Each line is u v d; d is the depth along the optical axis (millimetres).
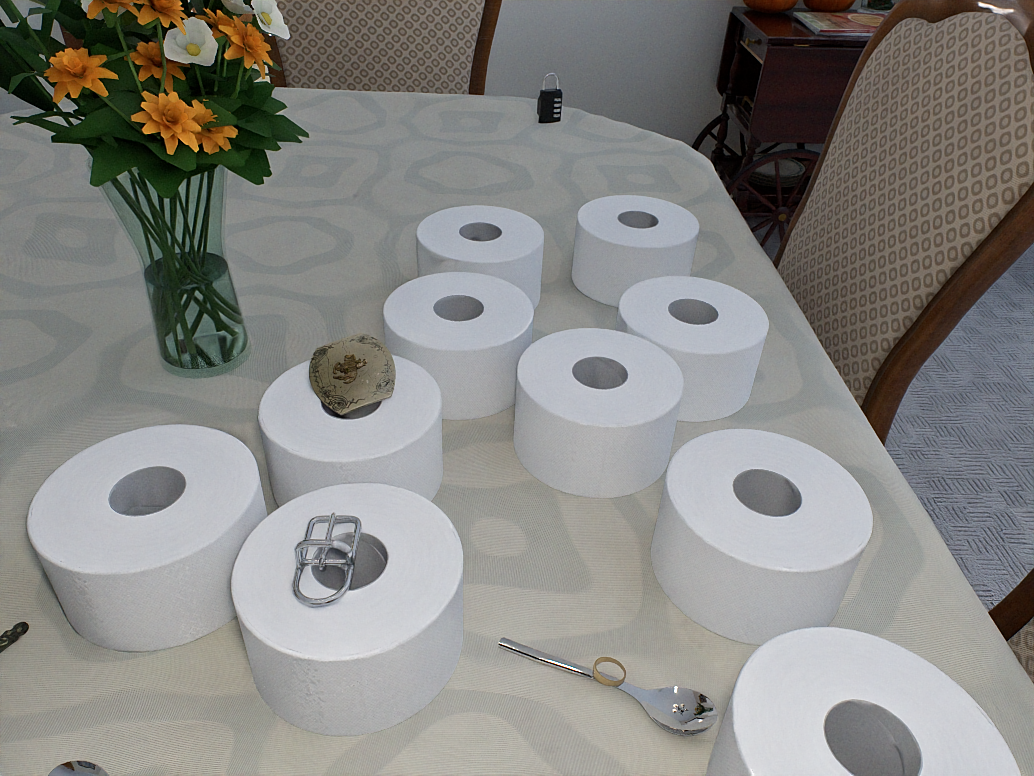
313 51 1590
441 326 703
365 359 635
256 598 462
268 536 501
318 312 858
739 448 587
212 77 619
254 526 534
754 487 580
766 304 894
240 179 1132
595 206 924
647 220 921
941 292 895
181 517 509
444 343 682
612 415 612
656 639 542
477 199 1115
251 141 615
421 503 529
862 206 1039
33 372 751
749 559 501
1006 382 2170
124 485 538
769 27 2279
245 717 485
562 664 518
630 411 617
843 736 446
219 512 514
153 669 509
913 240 931
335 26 1570
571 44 2614
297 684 452
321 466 563
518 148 1281
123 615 496
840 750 454
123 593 483
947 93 930
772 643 451
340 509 522
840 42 2208
